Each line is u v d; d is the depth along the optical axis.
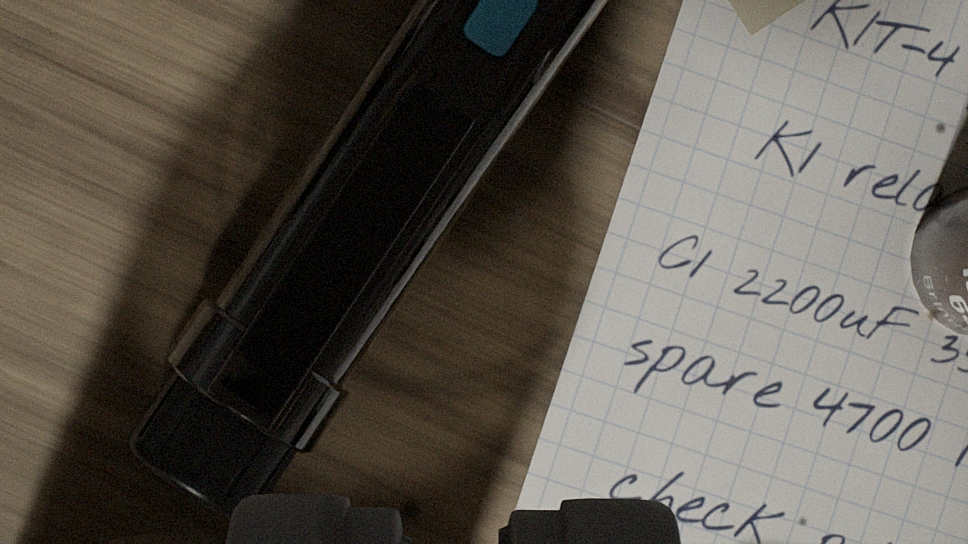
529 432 0.282
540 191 0.282
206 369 0.256
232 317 0.257
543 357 0.282
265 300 0.256
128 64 0.277
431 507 0.280
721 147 0.284
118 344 0.276
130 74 0.277
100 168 0.276
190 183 0.277
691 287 0.283
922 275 0.282
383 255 0.252
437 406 0.280
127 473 0.276
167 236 0.277
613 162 0.283
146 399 0.276
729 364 0.284
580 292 0.283
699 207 0.284
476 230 0.281
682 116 0.284
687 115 0.284
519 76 0.259
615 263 0.282
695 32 0.284
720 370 0.284
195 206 0.277
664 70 0.283
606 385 0.282
